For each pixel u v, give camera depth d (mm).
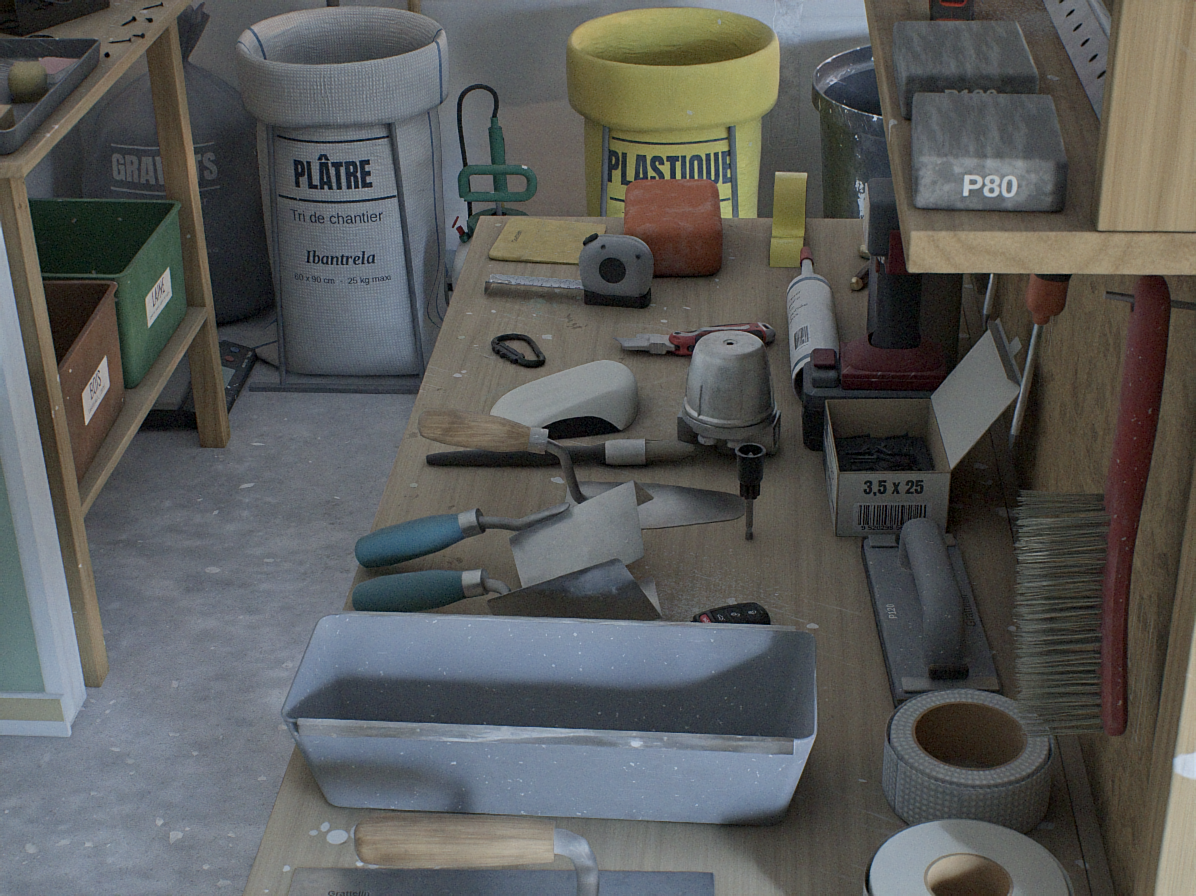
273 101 3385
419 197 3518
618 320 2056
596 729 1406
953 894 1229
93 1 2997
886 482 1628
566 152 3994
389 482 1757
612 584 1458
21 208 2493
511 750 1291
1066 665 1110
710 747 1265
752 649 1377
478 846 1185
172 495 3327
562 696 1401
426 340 3648
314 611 2996
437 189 3610
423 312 3625
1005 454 1778
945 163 902
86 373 2806
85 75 2699
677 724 1398
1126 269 892
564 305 2093
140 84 3757
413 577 1531
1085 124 1015
